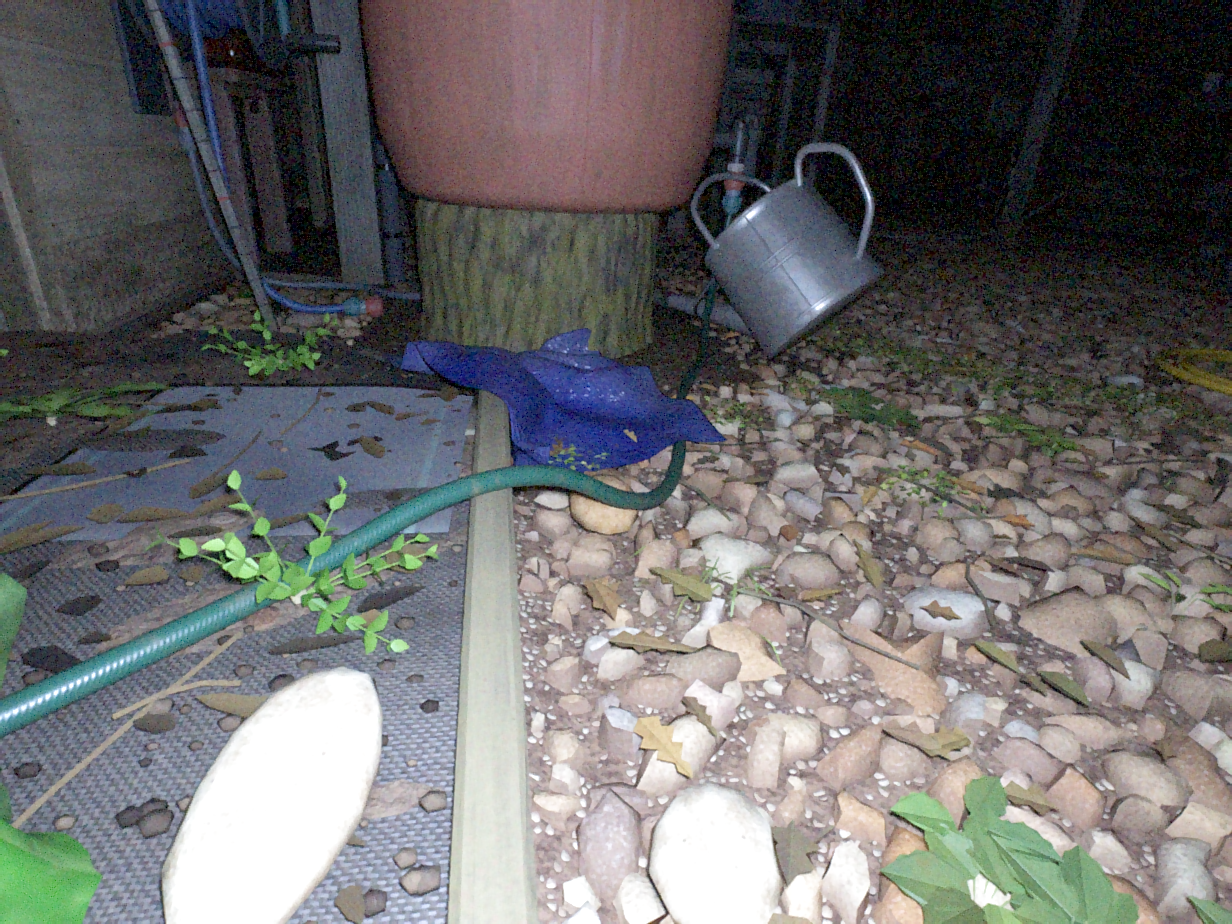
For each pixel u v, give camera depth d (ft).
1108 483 2.528
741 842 0.965
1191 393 3.704
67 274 2.956
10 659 0.998
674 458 2.280
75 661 0.999
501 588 1.168
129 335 3.513
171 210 3.933
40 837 0.669
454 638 1.115
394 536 1.417
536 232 3.145
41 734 0.913
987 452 2.689
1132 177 10.039
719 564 1.828
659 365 3.471
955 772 1.203
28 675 0.977
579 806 1.141
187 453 1.670
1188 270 9.011
